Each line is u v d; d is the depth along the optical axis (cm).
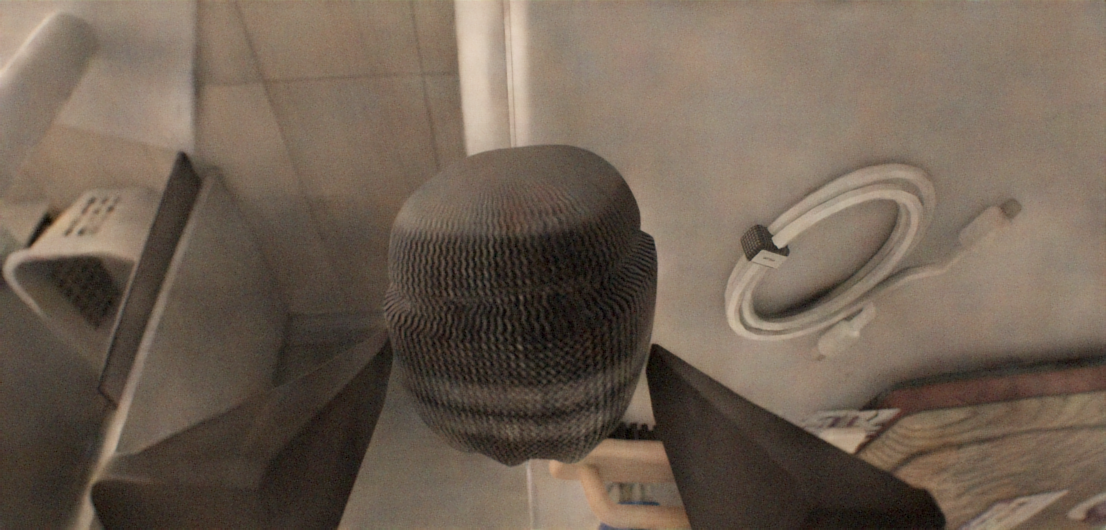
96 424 164.4
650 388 18.0
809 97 23.6
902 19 21.3
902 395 38.7
